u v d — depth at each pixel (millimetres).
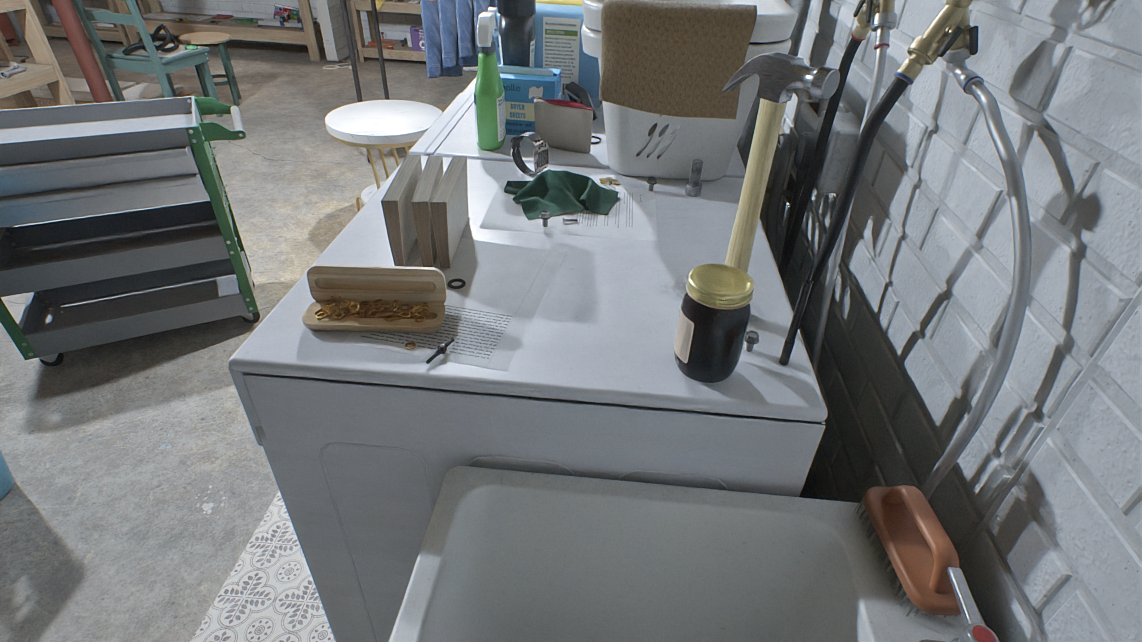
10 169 1769
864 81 1138
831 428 1157
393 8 5432
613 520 764
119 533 1638
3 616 1454
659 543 778
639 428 729
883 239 1004
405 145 2562
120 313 2298
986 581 678
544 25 1473
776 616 820
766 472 755
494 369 727
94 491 1743
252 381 736
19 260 2112
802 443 722
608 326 807
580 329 799
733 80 697
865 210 1083
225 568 1568
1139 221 520
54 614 1461
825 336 1241
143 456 1850
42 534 1629
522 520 777
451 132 1393
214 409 2019
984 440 703
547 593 845
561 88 1561
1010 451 654
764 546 766
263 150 3862
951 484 757
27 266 1933
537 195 1115
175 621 1456
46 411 1984
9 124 1991
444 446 776
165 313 2195
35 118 2012
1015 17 718
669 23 981
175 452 1867
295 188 3429
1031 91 670
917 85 931
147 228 2327
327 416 761
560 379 717
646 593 828
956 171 803
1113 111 558
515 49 1398
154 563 1572
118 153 1881
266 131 4138
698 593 820
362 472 818
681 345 708
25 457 1832
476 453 779
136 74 5064
